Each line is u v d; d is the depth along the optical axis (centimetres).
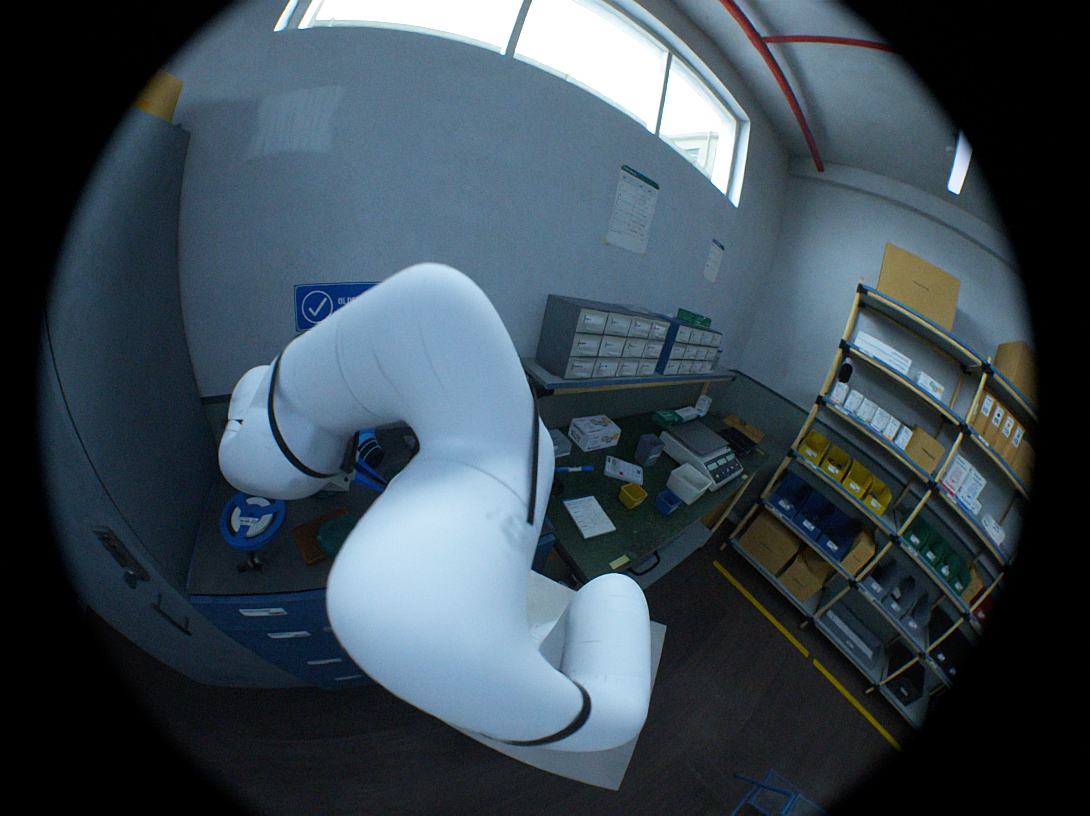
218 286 40.3
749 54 48.1
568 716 8.2
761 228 133.3
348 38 23.4
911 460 65.7
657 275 109.5
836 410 107.4
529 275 84.1
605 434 110.5
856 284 107.1
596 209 82.2
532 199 71.8
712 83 71.2
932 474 57.9
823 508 131.3
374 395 13.1
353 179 47.7
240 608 28.2
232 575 30.1
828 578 124.0
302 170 39.8
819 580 108.7
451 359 12.3
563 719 8.0
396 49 31.4
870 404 91.6
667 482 98.5
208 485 45.4
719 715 72.7
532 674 8.0
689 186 93.4
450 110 48.2
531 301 89.0
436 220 63.3
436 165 55.4
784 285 154.5
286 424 13.9
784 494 153.7
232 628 28.4
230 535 35.5
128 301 15.6
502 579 9.4
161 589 17.9
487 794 43.4
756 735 56.1
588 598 23.1
